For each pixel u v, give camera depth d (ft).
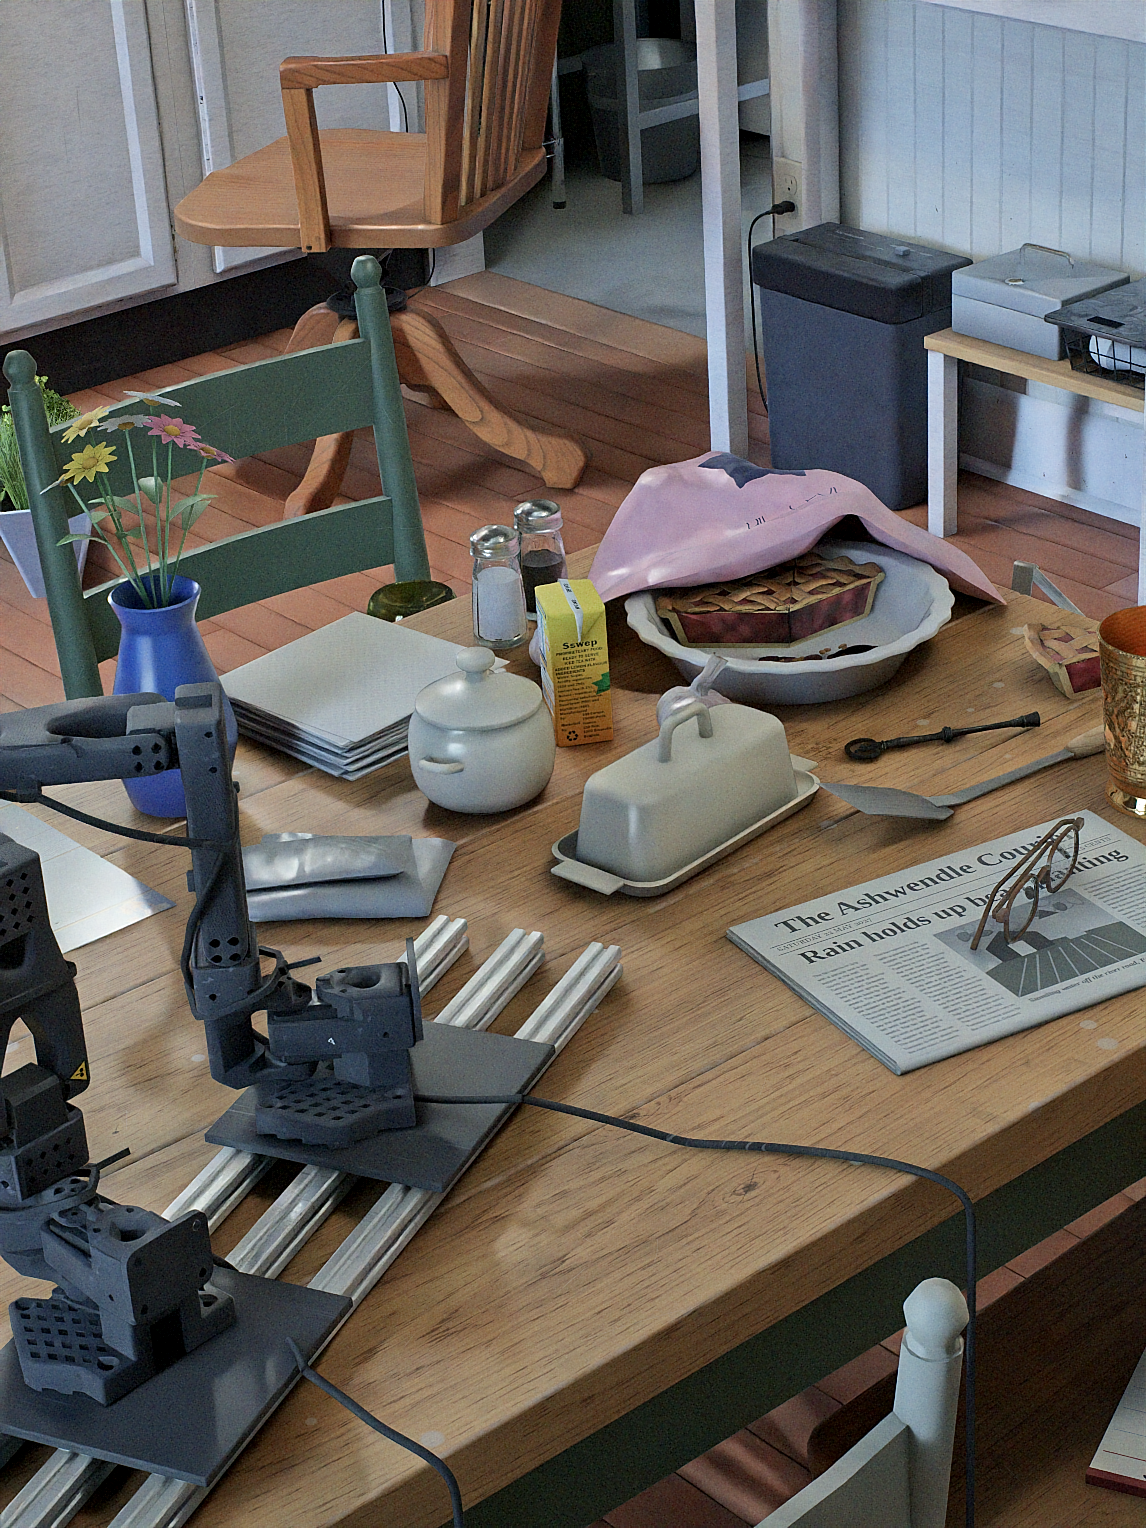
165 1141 5.599
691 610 7.331
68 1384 4.800
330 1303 4.985
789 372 14.837
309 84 13.574
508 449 15.132
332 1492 4.698
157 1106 5.706
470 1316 5.077
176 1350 4.895
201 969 5.313
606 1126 5.565
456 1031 5.721
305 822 6.705
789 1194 5.342
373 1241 5.167
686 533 7.637
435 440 15.849
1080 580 13.787
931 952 6.019
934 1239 5.784
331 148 15.357
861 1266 5.345
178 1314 4.855
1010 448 14.839
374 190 14.646
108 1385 4.762
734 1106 5.601
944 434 14.072
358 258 8.243
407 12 17.171
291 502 14.474
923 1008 5.832
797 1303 5.254
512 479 15.293
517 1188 5.403
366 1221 5.220
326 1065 5.531
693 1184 5.385
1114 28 12.382
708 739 6.502
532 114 14.986
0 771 5.096
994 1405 6.366
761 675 7.013
